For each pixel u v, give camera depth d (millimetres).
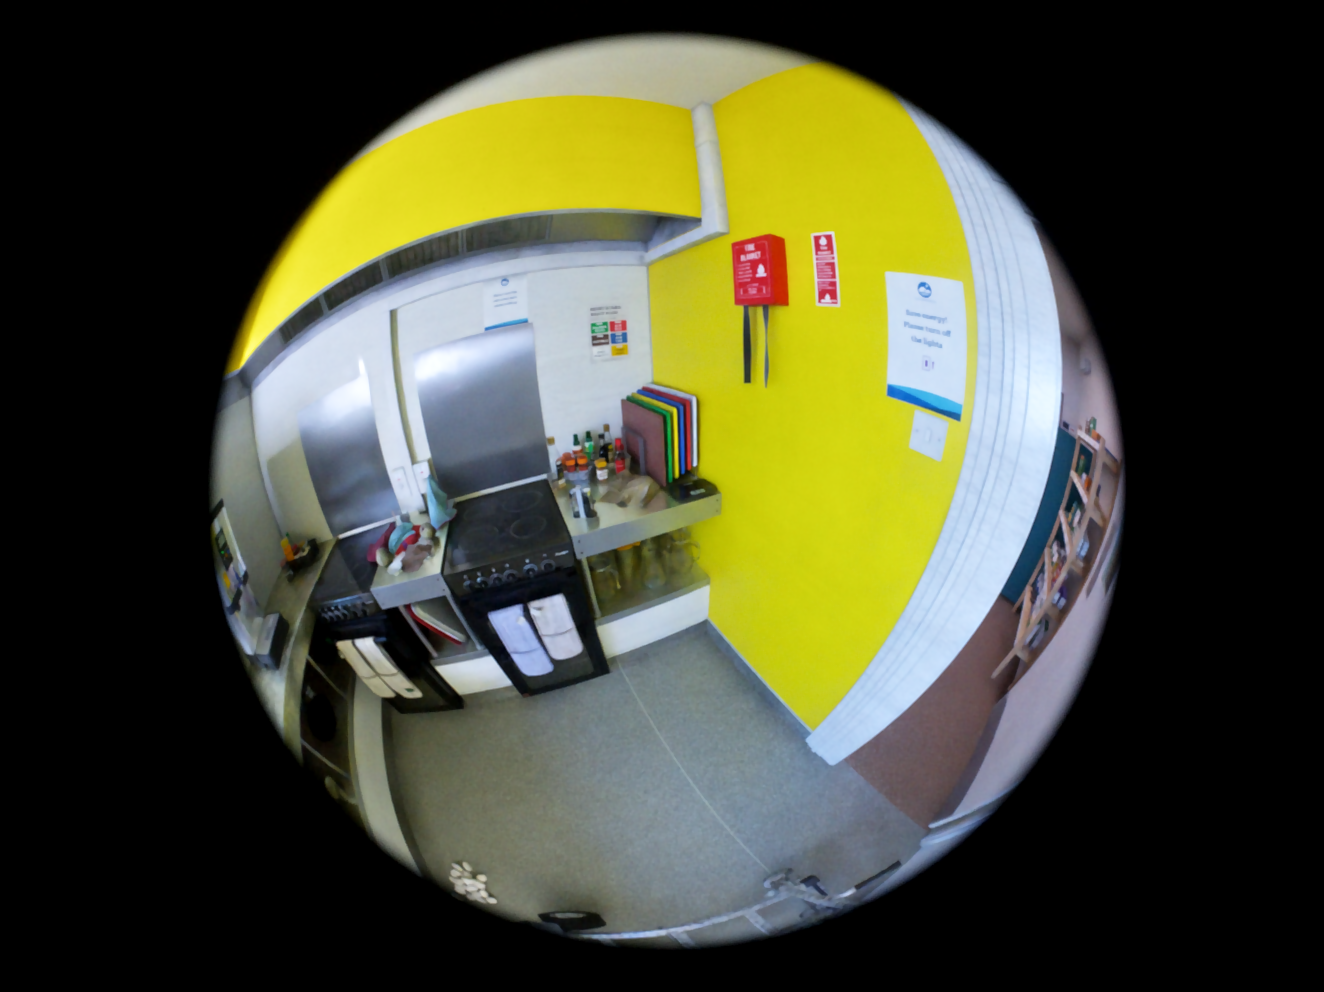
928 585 548
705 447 1365
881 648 693
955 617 467
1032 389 227
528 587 1093
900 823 394
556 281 1206
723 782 932
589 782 933
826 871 314
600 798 859
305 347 575
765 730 1159
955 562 465
